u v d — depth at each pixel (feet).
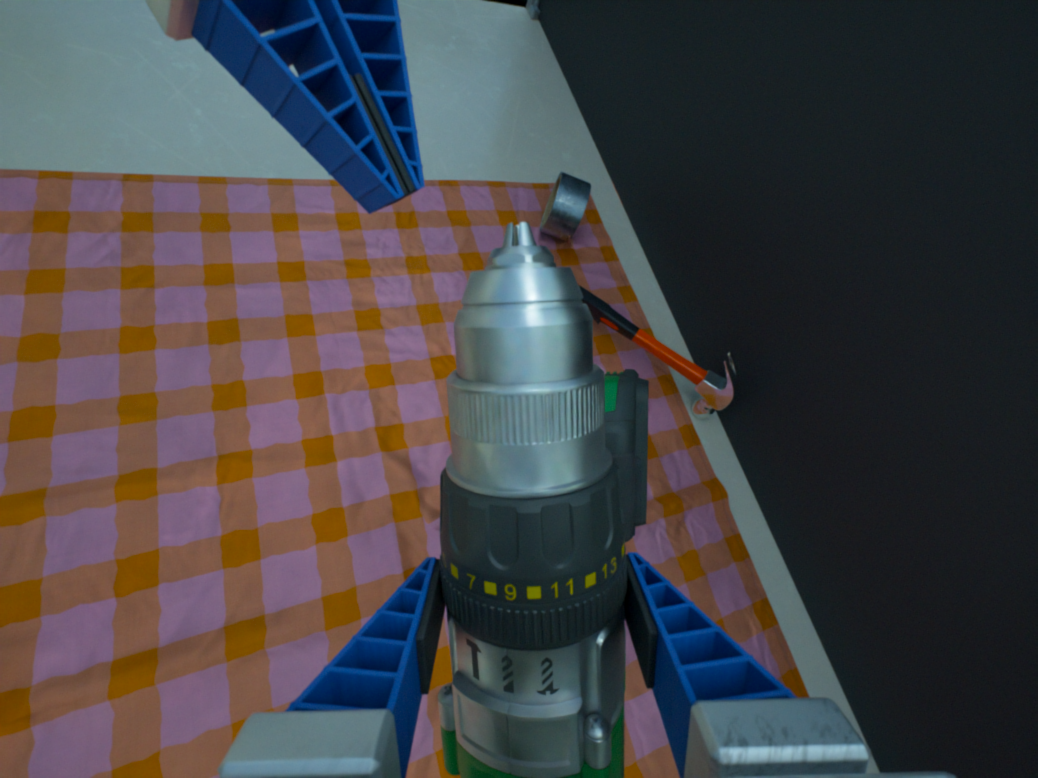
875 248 1.552
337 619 1.484
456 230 2.315
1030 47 1.162
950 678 1.539
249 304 1.849
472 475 0.388
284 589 1.495
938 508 1.497
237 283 1.870
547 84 3.051
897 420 1.569
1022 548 1.321
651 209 2.539
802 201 1.757
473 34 3.039
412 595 0.420
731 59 1.945
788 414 1.950
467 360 0.381
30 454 1.446
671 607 0.394
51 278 1.674
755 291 2.008
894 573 1.653
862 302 1.615
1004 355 1.294
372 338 1.943
